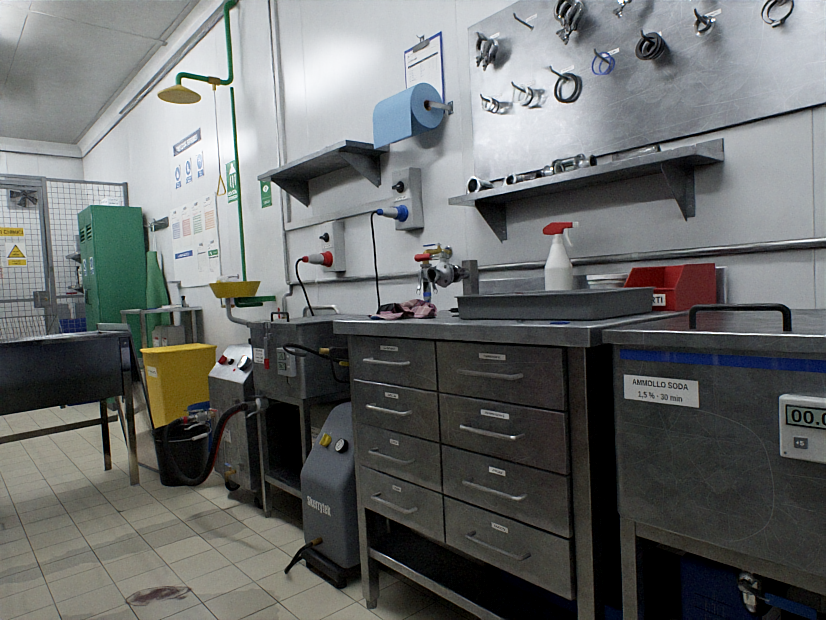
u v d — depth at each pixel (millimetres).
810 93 1306
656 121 1582
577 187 1775
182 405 3903
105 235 5040
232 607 1791
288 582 1928
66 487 3051
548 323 1161
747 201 1437
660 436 976
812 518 812
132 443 3021
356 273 2775
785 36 1335
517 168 1962
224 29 3720
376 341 1576
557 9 1731
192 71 4195
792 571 849
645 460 1000
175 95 3295
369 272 2693
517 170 1962
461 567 1571
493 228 2023
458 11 2138
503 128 1996
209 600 1840
